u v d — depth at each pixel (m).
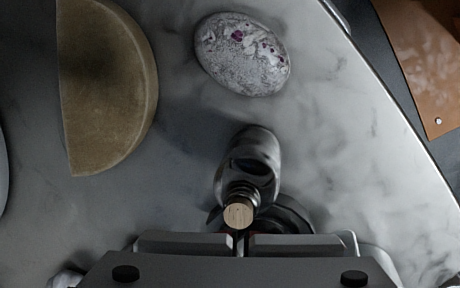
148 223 0.344
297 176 0.314
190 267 0.093
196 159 0.320
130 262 0.094
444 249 0.318
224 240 0.111
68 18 0.266
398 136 0.294
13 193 0.356
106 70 0.276
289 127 0.303
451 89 1.115
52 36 0.303
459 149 1.180
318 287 0.082
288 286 0.083
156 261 0.095
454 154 1.188
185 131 0.314
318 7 0.273
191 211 0.335
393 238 0.321
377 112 0.291
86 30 0.268
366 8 1.092
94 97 0.283
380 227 0.319
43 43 0.306
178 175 0.326
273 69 0.267
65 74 0.279
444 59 1.091
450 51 1.081
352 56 0.281
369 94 0.288
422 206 0.309
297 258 0.100
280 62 0.267
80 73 0.278
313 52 0.284
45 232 0.364
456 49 1.075
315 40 0.281
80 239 0.360
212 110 0.306
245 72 0.268
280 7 0.277
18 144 0.338
